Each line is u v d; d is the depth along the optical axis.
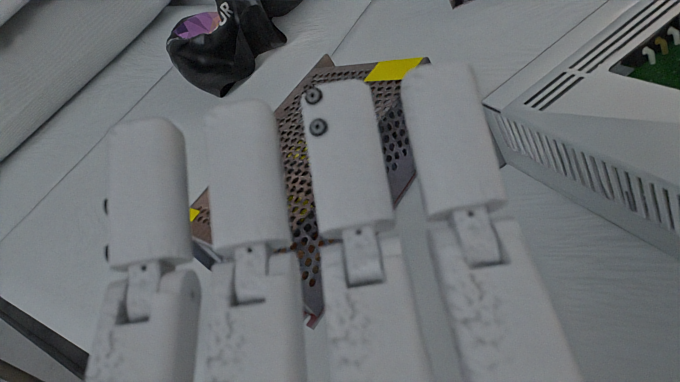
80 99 0.759
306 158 0.244
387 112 0.235
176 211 0.090
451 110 0.087
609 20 0.197
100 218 0.458
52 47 0.707
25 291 0.432
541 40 0.280
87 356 0.313
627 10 0.195
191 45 0.525
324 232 0.086
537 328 0.069
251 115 0.091
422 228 0.228
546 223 0.194
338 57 0.421
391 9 0.431
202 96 0.552
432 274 0.206
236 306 0.084
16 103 0.674
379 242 0.085
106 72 0.794
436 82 0.089
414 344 0.071
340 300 0.077
